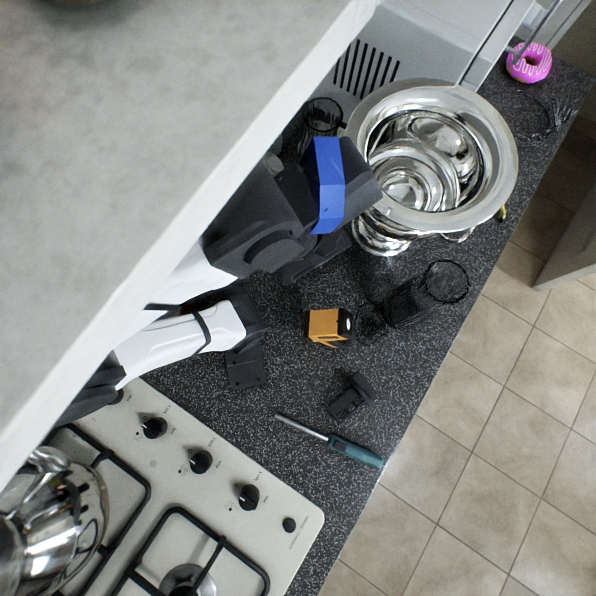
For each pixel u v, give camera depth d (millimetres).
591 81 824
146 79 102
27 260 89
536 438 1494
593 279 1669
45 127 98
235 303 517
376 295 689
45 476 479
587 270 1353
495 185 474
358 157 256
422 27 509
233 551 559
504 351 1577
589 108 1744
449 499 1430
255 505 558
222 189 105
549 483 1453
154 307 245
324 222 267
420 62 554
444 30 503
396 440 627
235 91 102
